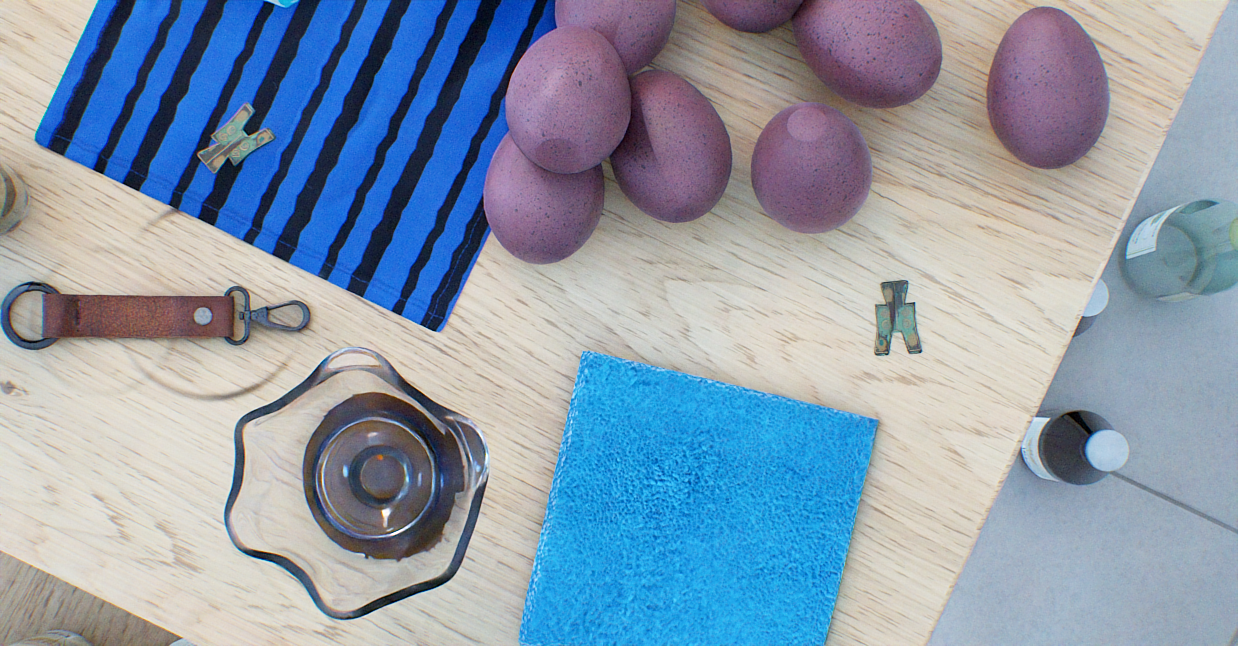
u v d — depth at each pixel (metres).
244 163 1.101
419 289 1.098
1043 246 1.095
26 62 1.106
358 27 1.103
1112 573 1.834
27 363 1.101
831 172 1.029
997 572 1.835
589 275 1.098
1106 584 1.833
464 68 1.102
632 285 1.097
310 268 1.099
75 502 1.098
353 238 1.100
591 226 1.060
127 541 1.097
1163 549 1.834
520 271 1.098
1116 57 1.097
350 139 1.101
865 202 1.097
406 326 1.098
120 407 1.099
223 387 1.099
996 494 1.092
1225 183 1.843
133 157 1.103
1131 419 1.838
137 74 1.104
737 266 1.097
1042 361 1.093
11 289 1.102
